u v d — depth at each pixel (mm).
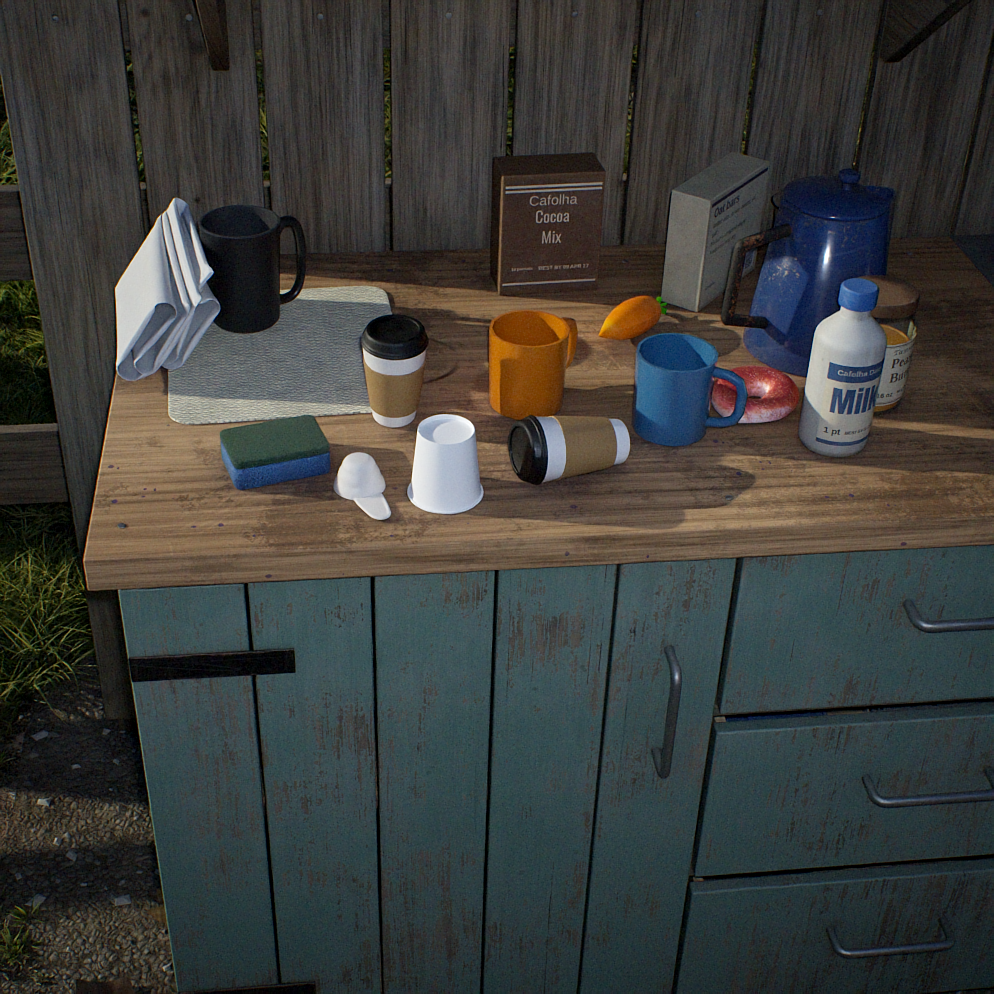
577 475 1430
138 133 4441
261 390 1556
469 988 1748
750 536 1386
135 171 1776
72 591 2612
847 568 1448
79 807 2221
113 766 2293
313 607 1397
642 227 1898
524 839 1613
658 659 1487
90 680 2439
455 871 1629
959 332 1713
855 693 1546
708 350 1490
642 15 1745
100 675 2209
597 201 1710
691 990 1800
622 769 1570
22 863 2129
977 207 1941
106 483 1411
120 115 1735
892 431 1528
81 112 1728
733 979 1798
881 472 1464
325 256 1832
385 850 1597
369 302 1728
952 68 1826
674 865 1667
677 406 1462
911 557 1450
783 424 1534
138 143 4211
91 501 2033
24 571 2614
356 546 1340
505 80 1766
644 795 1597
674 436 1483
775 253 1591
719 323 1715
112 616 2149
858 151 1886
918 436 1522
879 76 1820
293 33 1706
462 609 1420
